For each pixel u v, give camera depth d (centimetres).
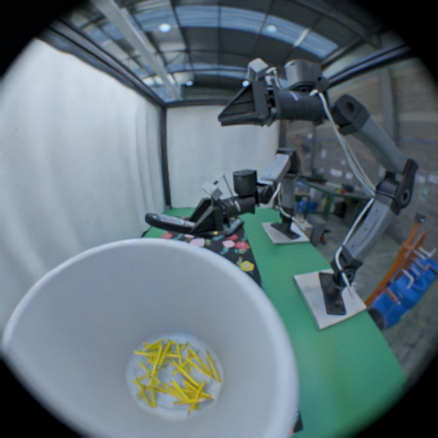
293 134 713.5
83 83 18.8
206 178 106.4
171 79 656.0
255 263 54.2
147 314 23.5
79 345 9.7
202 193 110.5
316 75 14.6
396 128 138.6
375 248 182.2
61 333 7.9
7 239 7.7
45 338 5.1
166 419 8.0
